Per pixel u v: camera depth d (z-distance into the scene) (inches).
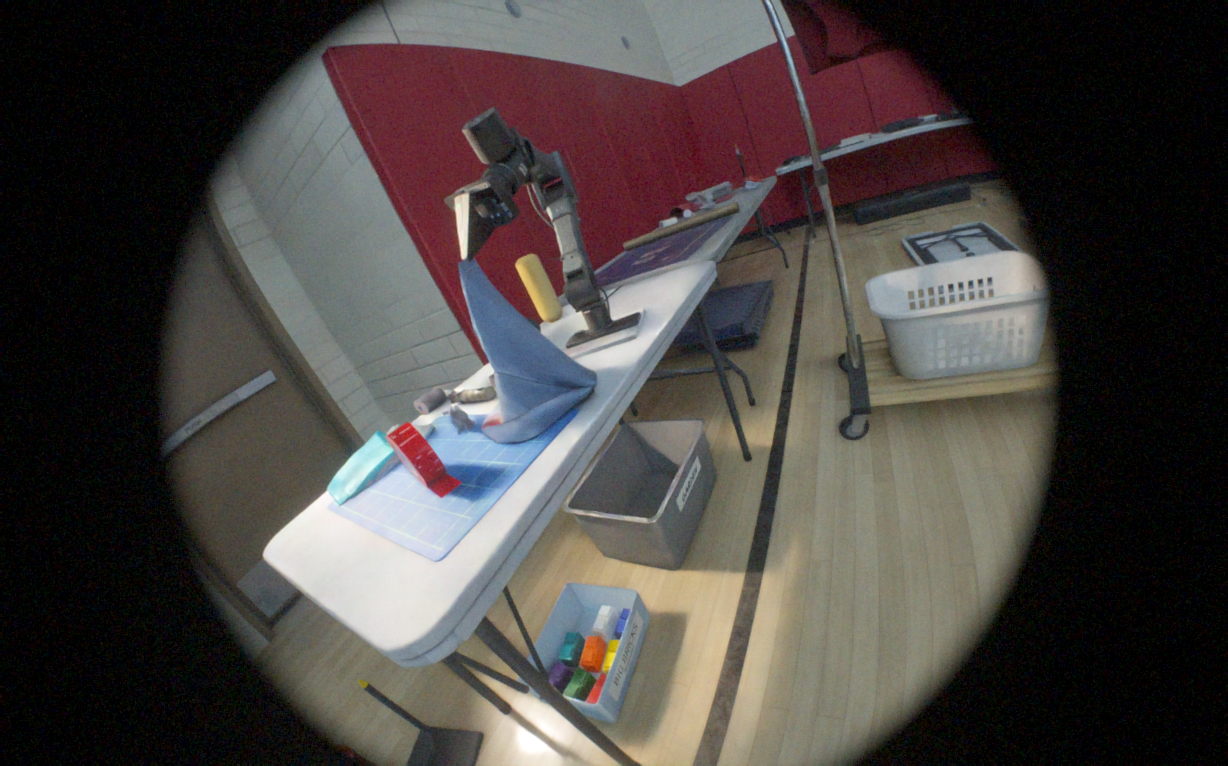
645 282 50.78
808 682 29.78
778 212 172.01
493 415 27.57
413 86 52.94
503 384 25.11
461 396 34.93
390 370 75.49
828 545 40.22
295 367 74.40
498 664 43.15
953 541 33.95
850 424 50.16
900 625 30.17
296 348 72.87
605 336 35.26
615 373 27.68
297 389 77.14
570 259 34.20
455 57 59.91
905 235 110.68
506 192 23.14
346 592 17.26
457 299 56.77
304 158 54.21
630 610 40.82
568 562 53.65
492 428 24.45
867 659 29.17
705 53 150.49
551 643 40.44
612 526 45.49
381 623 14.55
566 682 37.56
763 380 74.06
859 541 38.96
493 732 35.84
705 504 52.17
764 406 66.82
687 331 93.88
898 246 105.22
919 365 45.76
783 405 64.86
